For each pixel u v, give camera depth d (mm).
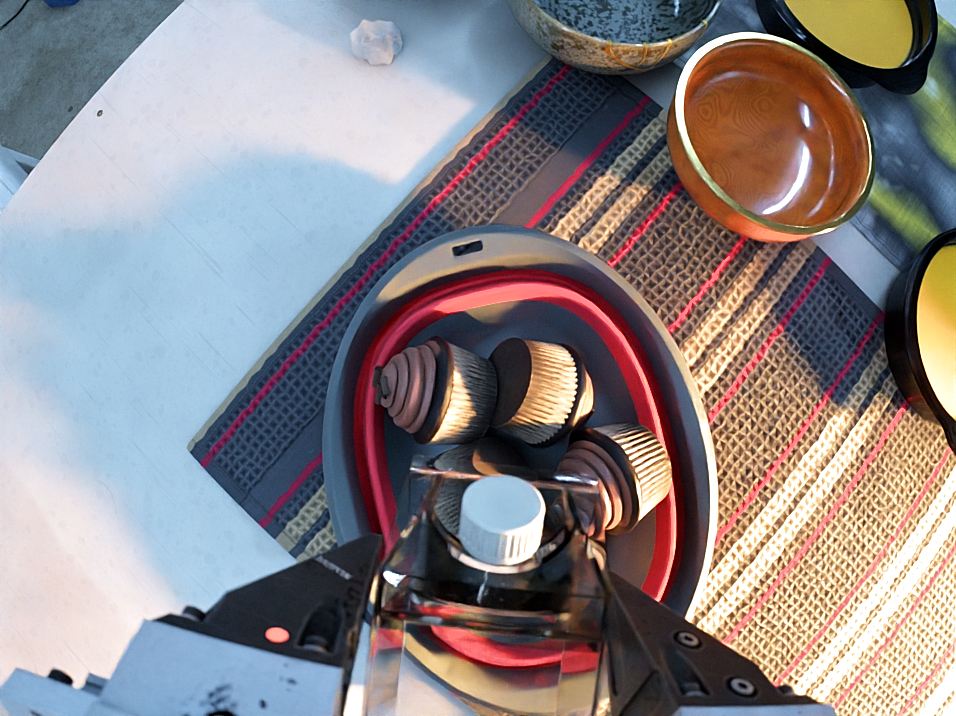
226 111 386
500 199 369
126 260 378
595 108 373
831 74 315
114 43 1277
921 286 330
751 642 337
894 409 347
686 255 361
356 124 381
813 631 335
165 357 371
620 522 289
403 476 342
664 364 320
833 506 343
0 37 1303
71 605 357
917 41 343
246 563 356
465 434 305
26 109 1272
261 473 358
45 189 388
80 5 1298
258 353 369
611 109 372
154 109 389
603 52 311
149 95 391
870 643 332
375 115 381
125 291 376
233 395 363
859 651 332
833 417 348
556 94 375
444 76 382
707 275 360
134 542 360
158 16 1278
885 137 366
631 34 363
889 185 363
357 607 119
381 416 335
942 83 370
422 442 302
